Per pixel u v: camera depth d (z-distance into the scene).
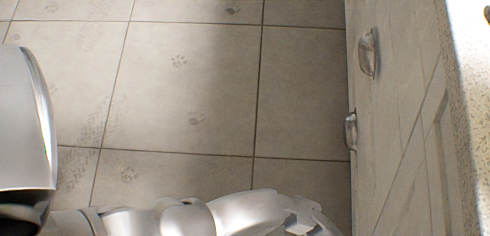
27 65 0.197
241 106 1.518
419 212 0.645
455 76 0.452
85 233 0.401
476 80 0.438
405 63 0.757
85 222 0.408
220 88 1.548
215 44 1.626
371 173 1.009
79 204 1.376
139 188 1.398
